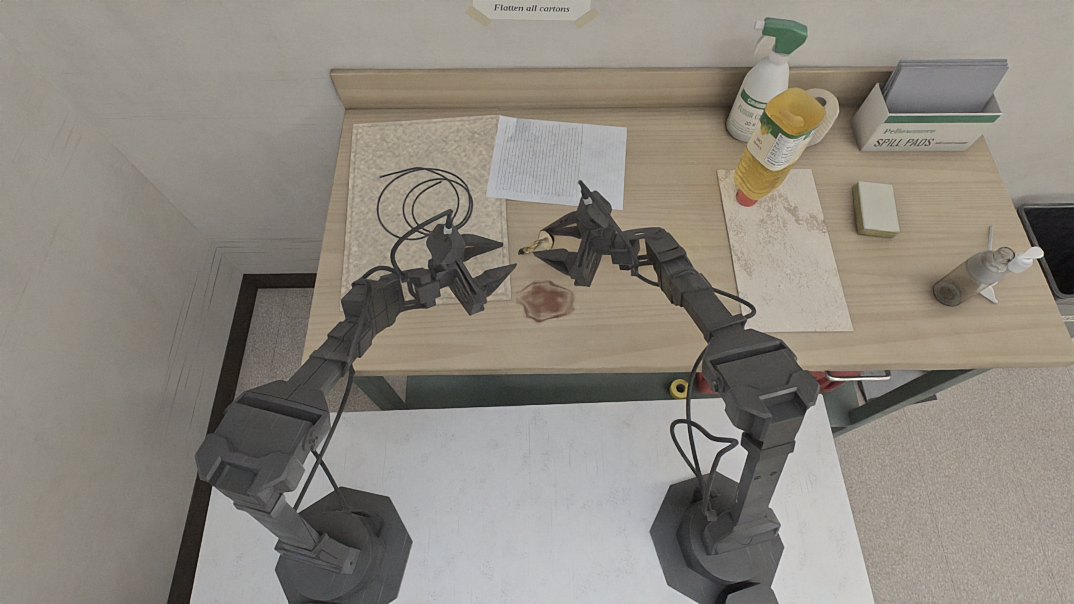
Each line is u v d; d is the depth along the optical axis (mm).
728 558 858
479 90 1211
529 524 952
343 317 1047
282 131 1343
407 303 887
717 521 799
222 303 1847
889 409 1486
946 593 1672
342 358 698
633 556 933
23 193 1133
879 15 1083
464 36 1111
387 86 1197
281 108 1277
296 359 1958
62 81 1197
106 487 1342
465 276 897
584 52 1150
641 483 982
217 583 912
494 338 1032
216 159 1431
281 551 779
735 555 860
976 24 1104
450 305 1059
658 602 905
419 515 957
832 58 1174
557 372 1032
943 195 1172
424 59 1160
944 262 1106
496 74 1173
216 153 1410
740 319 720
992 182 1187
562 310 1057
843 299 1067
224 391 1848
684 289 786
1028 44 1149
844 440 1857
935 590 1675
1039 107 1310
